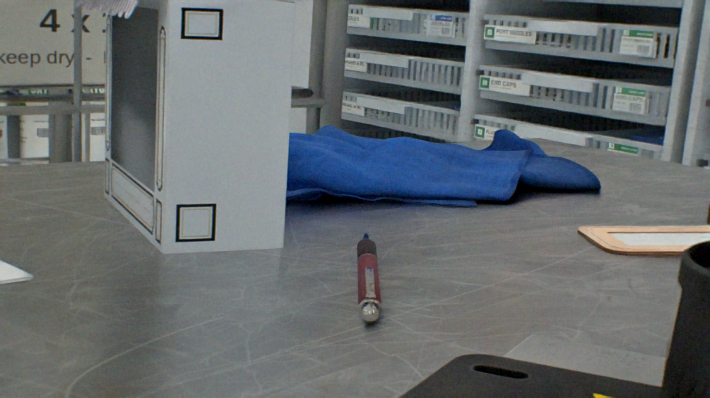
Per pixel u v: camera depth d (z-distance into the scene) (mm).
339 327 418
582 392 301
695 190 760
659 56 2685
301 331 411
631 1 2577
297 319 425
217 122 507
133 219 569
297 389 352
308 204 646
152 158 644
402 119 3255
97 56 1003
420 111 3286
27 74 967
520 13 2960
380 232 582
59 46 979
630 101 2517
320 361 379
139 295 446
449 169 714
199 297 448
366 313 420
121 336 395
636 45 2487
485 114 2980
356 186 660
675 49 2707
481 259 534
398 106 3128
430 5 3611
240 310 433
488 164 733
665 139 2439
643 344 415
